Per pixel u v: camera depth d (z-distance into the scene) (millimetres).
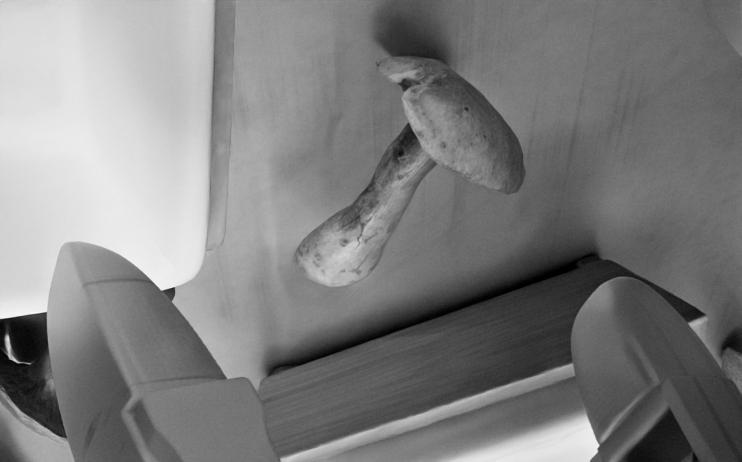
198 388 117
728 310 305
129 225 190
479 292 284
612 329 187
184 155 165
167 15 145
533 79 223
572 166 247
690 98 232
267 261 264
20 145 194
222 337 288
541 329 264
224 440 112
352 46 212
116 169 189
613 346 186
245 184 241
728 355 314
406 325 293
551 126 235
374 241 224
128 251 190
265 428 114
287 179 241
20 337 278
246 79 216
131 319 124
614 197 258
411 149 206
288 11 203
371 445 273
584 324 197
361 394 277
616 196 257
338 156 237
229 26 161
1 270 190
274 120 226
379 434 268
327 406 279
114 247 190
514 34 213
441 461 259
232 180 239
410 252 267
